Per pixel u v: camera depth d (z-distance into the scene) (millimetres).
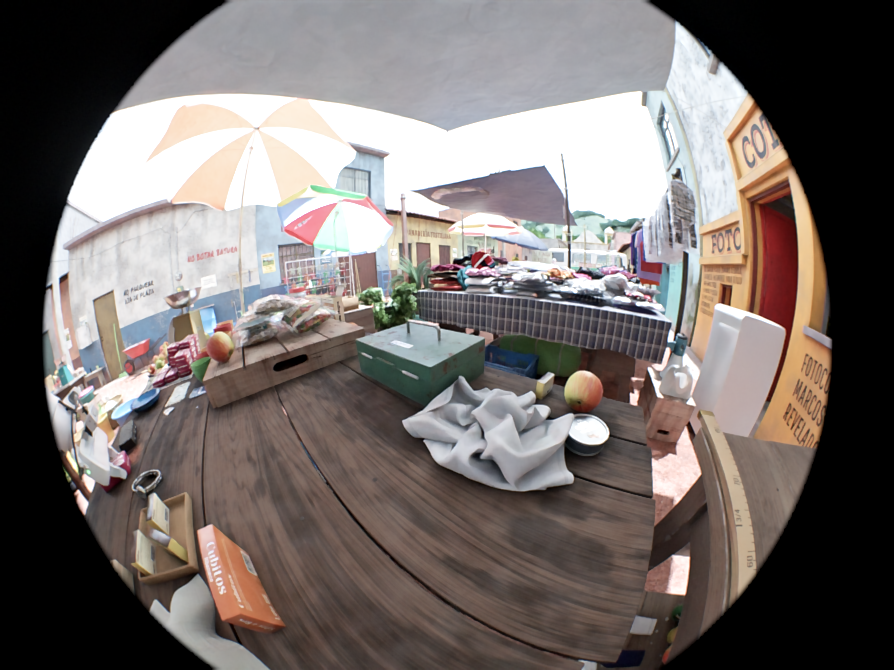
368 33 290
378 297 1821
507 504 195
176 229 2203
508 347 1926
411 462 267
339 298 898
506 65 567
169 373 411
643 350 847
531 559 127
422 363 367
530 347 1790
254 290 4313
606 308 1011
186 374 464
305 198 2229
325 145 1574
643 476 170
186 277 2770
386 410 382
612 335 977
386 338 505
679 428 725
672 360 920
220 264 3439
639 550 87
